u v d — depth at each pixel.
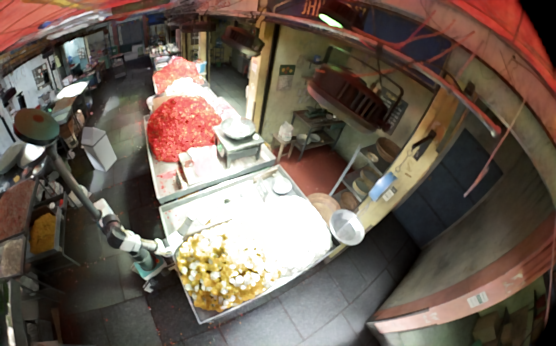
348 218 1.347
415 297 1.353
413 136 0.960
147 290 1.694
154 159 1.976
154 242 1.148
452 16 0.259
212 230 1.409
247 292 1.127
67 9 0.642
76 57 6.212
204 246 1.197
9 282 0.696
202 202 1.670
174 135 1.886
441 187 1.971
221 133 1.769
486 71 0.330
